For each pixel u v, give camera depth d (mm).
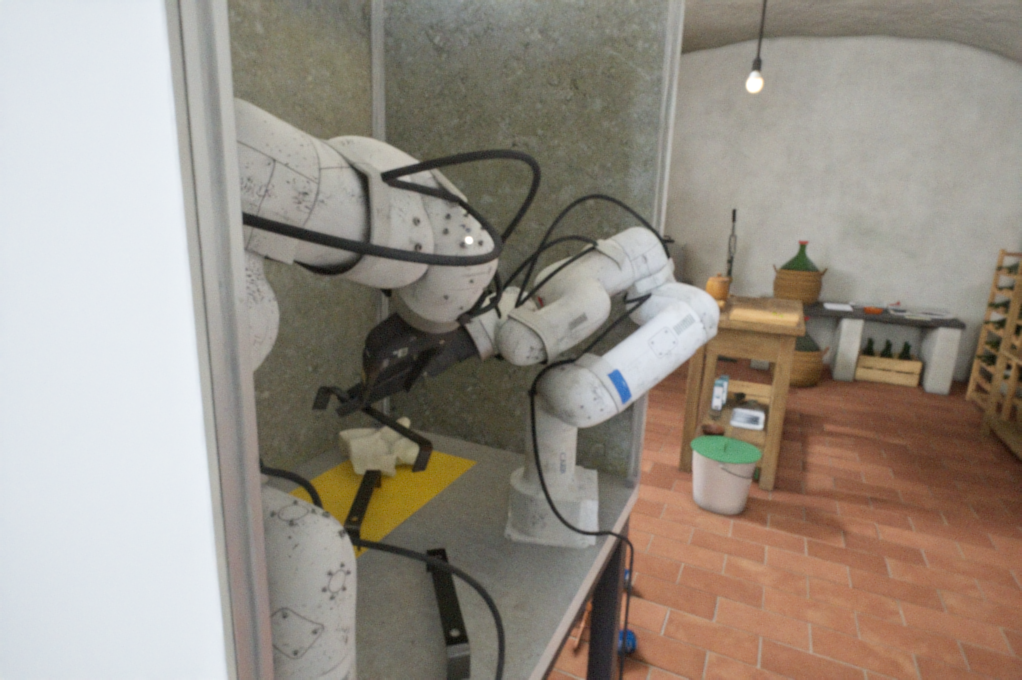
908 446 3332
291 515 409
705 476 2509
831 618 1889
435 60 1109
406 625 702
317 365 1124
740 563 2169
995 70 4251
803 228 4986
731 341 2693
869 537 2374
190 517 233
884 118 4593
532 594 766
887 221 4716
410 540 878
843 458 3138
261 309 320
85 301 236
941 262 4613
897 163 4612
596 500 865
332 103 1071
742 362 5074
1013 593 2047
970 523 2510
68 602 294
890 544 2329
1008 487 2860
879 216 4733
